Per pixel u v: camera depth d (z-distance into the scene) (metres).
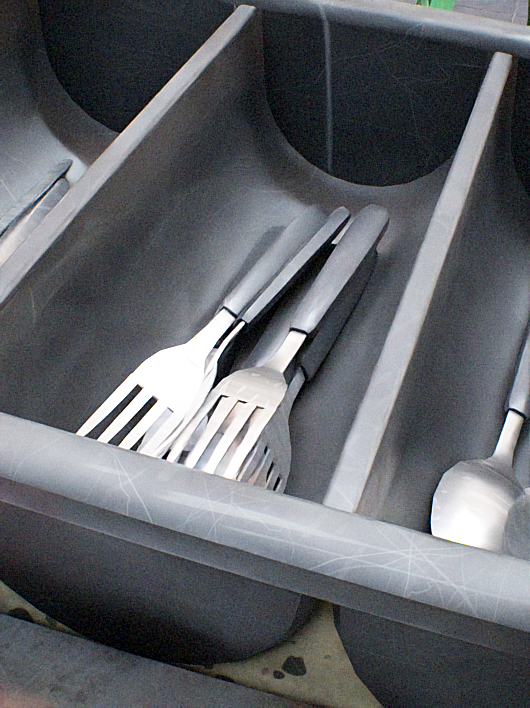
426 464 0.354
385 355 0.298
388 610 0.235
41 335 0.345
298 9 0.477
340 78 0.491
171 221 0.433
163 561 0.283
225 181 0.477
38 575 0.309
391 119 0.496
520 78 0.462
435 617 0.231
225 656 0.304
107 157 0.373
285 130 0.519
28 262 0.325
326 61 0.488
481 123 0.405
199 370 0.390
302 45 0.486
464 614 0.227
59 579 0.307
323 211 0.474
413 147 0.502
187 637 0.304
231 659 0.304
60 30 0.523
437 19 0.463
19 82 0.522
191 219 0.448
